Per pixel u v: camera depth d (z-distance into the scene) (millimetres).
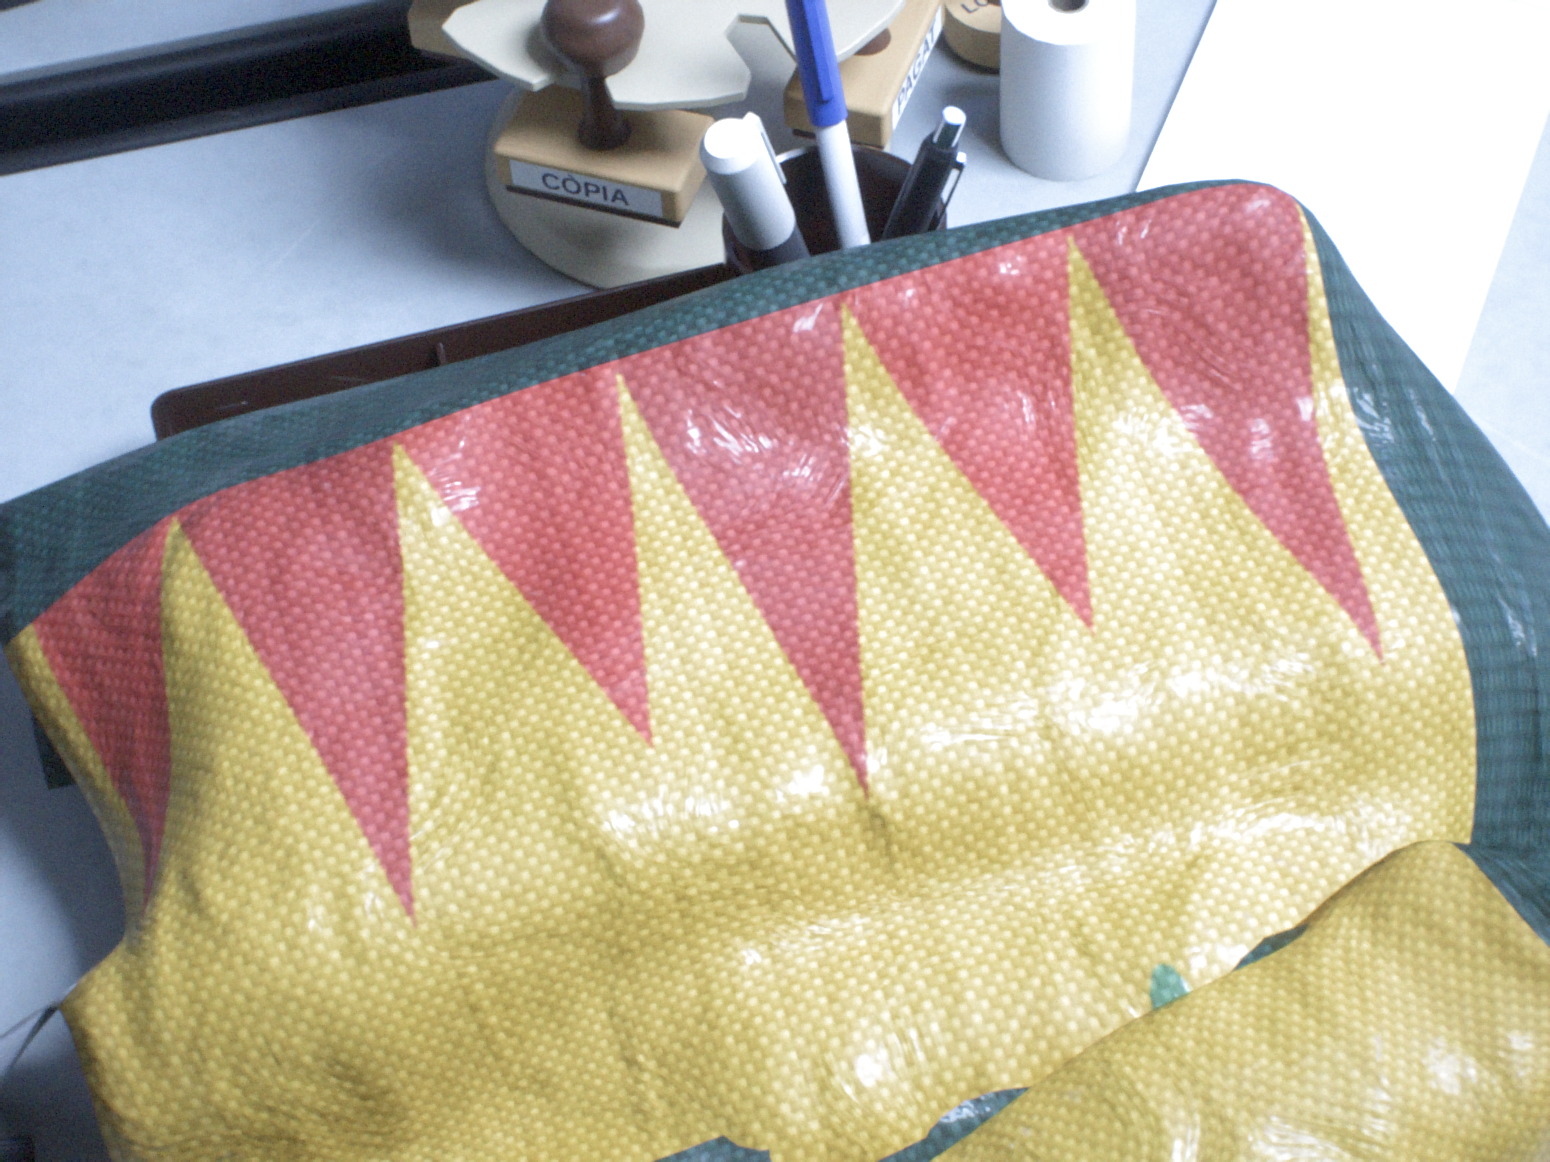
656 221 1063
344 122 1165
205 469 973
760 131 964
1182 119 1142
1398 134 1134
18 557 985
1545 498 1046
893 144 1148
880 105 1065
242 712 898
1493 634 918
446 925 869
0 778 1007
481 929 871
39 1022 891
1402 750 906
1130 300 937
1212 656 900
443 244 1129
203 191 1148
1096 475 933
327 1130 890
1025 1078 874
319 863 872
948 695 892
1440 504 933
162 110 1197
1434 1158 851
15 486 1074
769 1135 869
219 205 1144
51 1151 932
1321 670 900
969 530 925
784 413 937
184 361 1103
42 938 973
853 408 938
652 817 876
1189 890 892
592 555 925
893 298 935
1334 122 1138
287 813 881
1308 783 904
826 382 937
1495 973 861
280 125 1166
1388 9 1170
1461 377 1077
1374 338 944
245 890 872
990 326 936
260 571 920
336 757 889
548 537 928
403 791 884
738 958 886
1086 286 935
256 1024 868
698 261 1106
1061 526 925
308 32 1194
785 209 983
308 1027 869
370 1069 879
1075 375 941
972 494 931
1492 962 861
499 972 877
